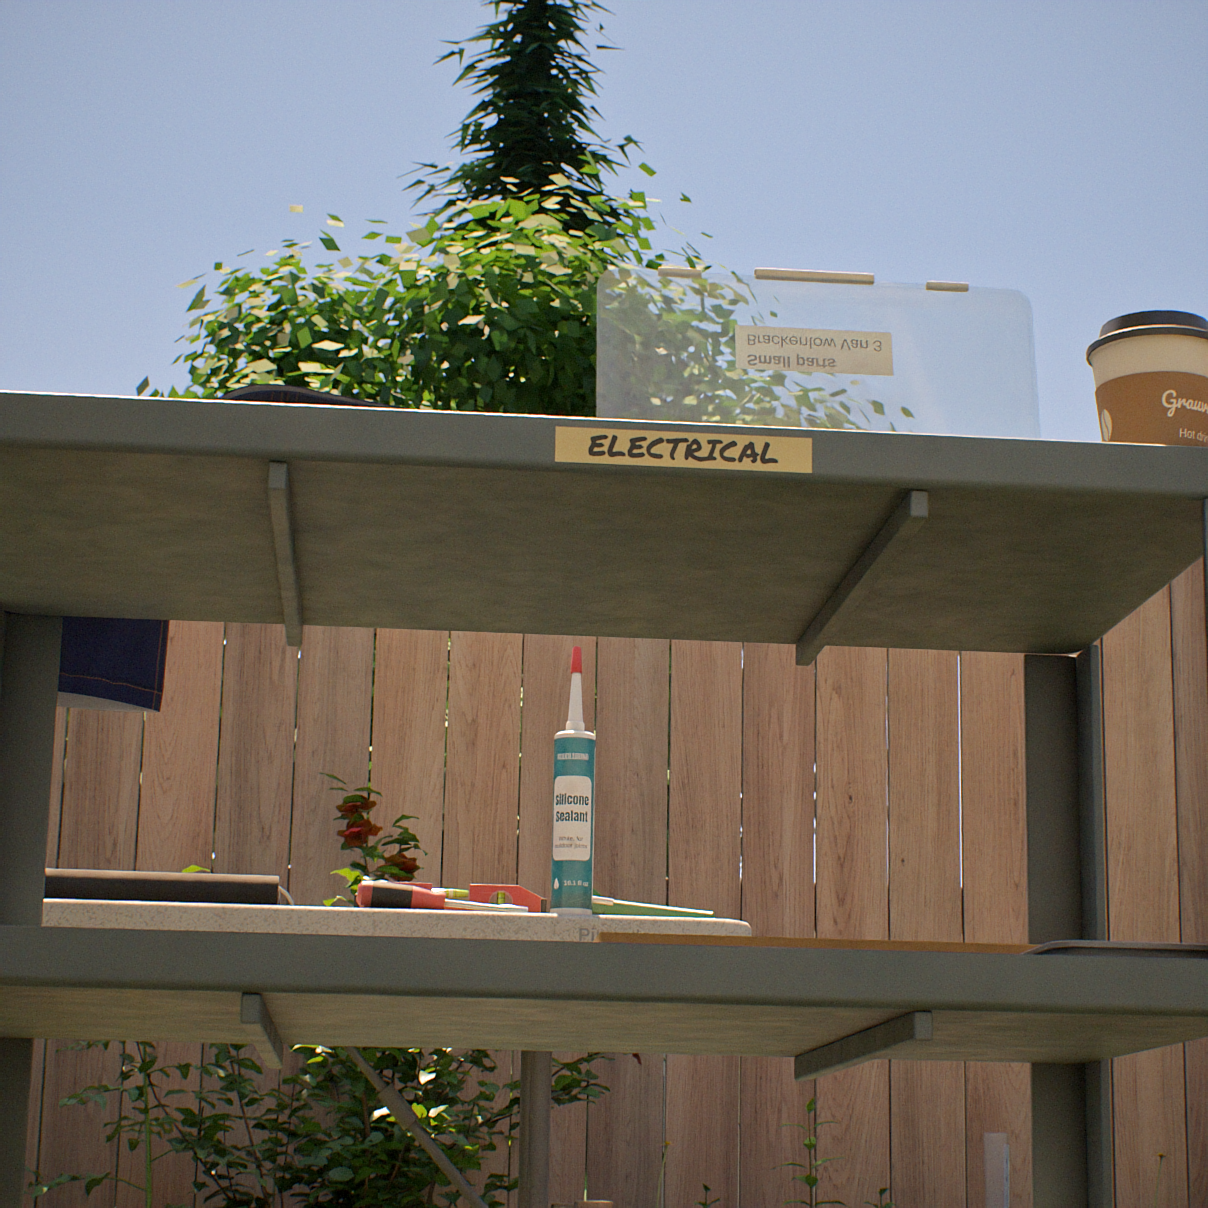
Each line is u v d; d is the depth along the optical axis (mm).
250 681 5008
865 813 5071
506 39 45080
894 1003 1560
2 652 2007
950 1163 4934
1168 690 5186
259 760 4976
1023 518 1703
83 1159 4782
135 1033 1883
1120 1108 4990
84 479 1652
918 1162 4929
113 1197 4772
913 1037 1566
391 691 5031
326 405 1669
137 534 1782
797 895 5020
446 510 1709
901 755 5102
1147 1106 4996
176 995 1560
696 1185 4879
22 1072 1947
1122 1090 4998
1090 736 2045
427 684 5041
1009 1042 1817
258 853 4936
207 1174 4517
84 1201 4765
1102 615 1964
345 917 3007
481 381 19072
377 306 18730
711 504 1683
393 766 4999
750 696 5099
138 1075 4825
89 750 4949
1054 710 2088
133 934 1524
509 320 18760
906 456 1636
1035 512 1688
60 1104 4337
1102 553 1787
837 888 5032
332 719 5008
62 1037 1938
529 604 1962
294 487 1662
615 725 5059
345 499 1687
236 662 5014
